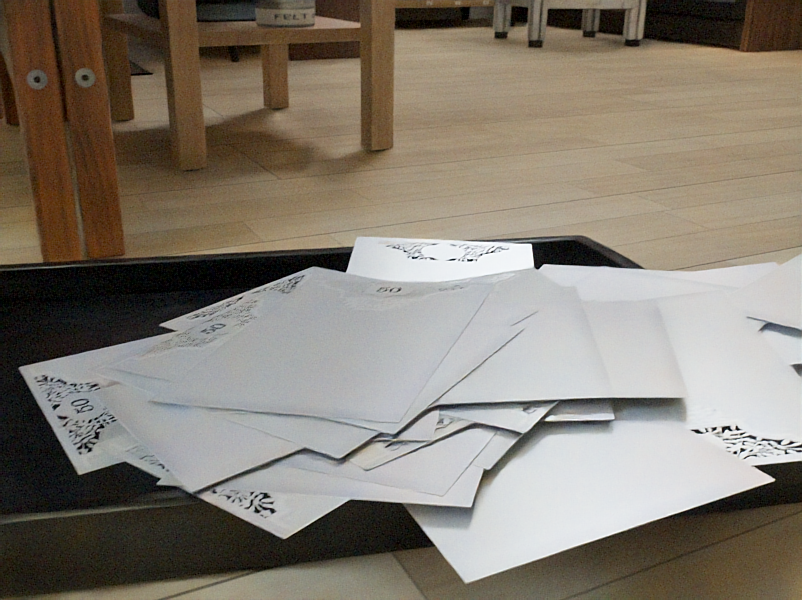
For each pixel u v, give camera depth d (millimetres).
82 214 668
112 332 530
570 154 1087
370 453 350
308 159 1041
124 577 334
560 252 643
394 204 859
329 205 853
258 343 465
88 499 330
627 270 550
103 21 1189
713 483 317
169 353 463
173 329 502
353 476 334
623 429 364
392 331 465
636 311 474
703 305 479
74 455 400
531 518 306
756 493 384
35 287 574
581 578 347
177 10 905
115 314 556
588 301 496
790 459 328
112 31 1200
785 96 1569
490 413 374
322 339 463
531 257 601
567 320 464
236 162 1021
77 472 388
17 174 953
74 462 395
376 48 1033
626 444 351
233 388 411
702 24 2426
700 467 329
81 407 442
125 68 1225
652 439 353
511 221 810
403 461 343
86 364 488
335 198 877
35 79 620
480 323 467
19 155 1040
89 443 410
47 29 612
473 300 502
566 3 2301
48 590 330
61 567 327
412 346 443
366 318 488
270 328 485
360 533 349
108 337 523
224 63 1918
